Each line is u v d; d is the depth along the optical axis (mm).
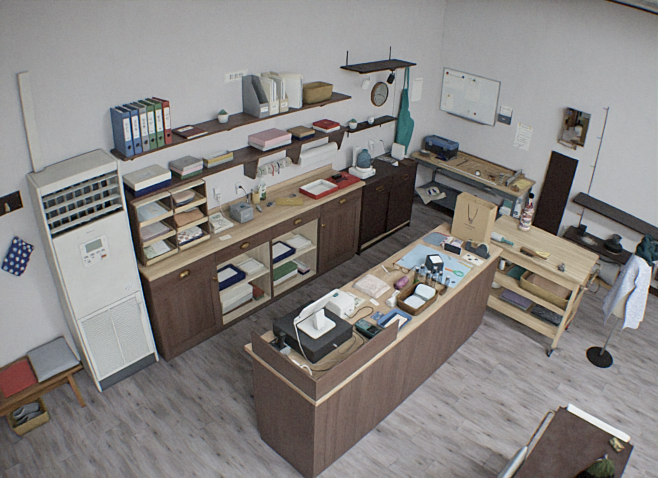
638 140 4418
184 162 3562
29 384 2879
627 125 4456
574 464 2103
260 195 4384
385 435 3302
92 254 2982
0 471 2602
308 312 2738
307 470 2894
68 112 2821
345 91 4800
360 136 5267
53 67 2607
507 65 5252
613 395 3540
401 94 5532
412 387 3526
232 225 3962
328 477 2977
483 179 5422
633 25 3971
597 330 4297
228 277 4137
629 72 4217
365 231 5288
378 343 2727
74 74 2743
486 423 3382
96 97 2937
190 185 3486
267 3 3662
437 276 3480
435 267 3401
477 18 5273
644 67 4068
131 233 3400
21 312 3034
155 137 3163
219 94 3710
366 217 5198
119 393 3459
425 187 6390
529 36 4904
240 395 3574
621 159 4645
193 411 3395
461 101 5880
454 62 5744
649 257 3244
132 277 3314
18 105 2522
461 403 3565
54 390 3376
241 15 3534
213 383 3659
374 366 2841
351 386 2719
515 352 4062
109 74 2940
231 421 3347
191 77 3451
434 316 3256
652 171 4409
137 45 3005
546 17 4659
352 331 2874
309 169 4863
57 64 2620
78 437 3027
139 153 3108
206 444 3145
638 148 4449
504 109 5500
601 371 3803
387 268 3551
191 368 3779
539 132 5284
